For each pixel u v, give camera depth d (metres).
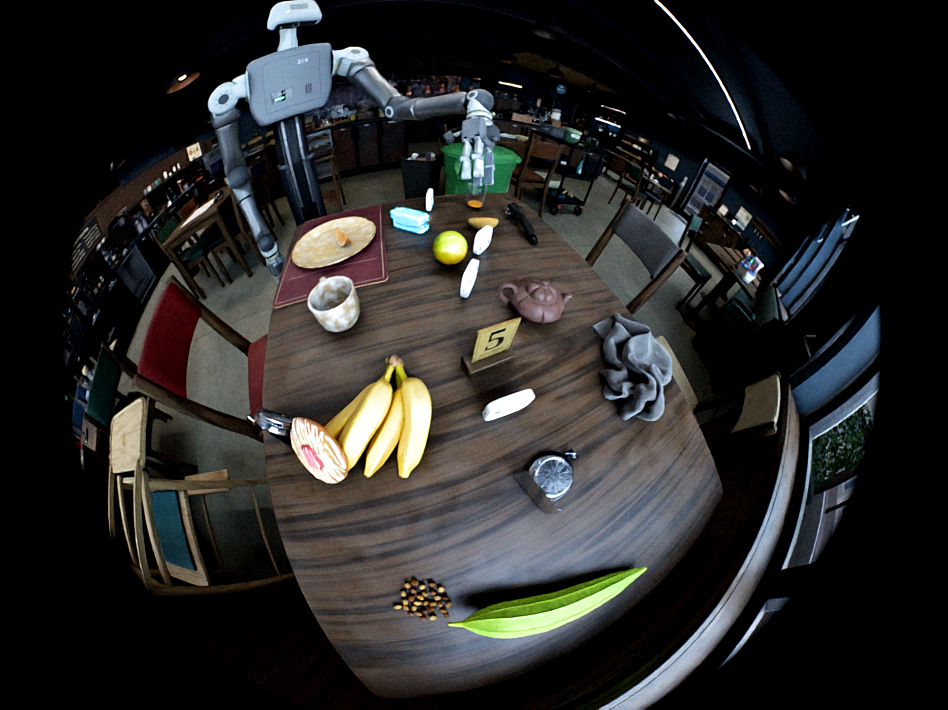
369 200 2.187
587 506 0.254
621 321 0.420
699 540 0.213
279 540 0.569
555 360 0.383
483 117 0.376
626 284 1.804
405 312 0.405
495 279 0.477
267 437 0.251
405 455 0.253
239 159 0.352
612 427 0.323
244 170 0.398
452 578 0.191
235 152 0.315
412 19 0.989
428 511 0.241
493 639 0.132
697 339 1.463
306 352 0.339
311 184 0.705
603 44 1.177
